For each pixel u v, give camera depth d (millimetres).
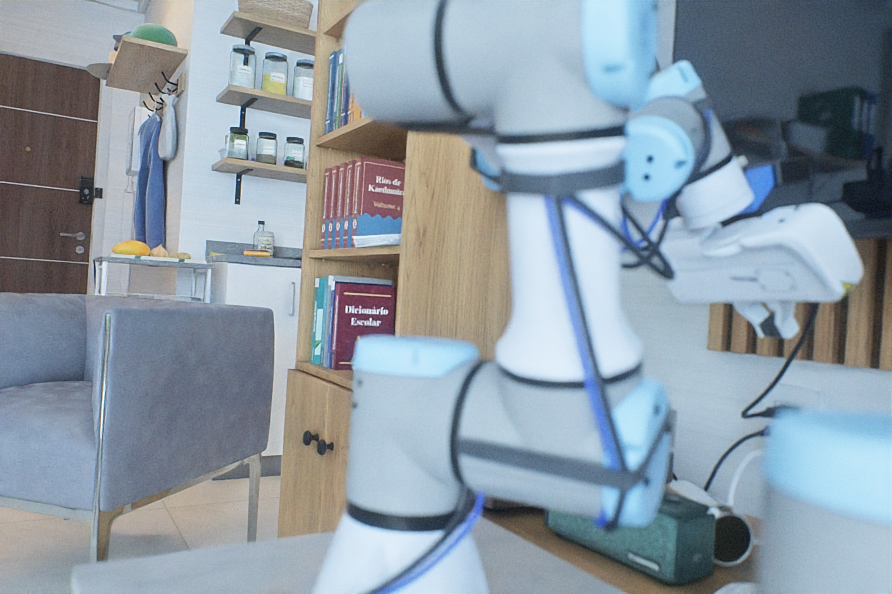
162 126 3153
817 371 907
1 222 4210
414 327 1344
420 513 467
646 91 379
